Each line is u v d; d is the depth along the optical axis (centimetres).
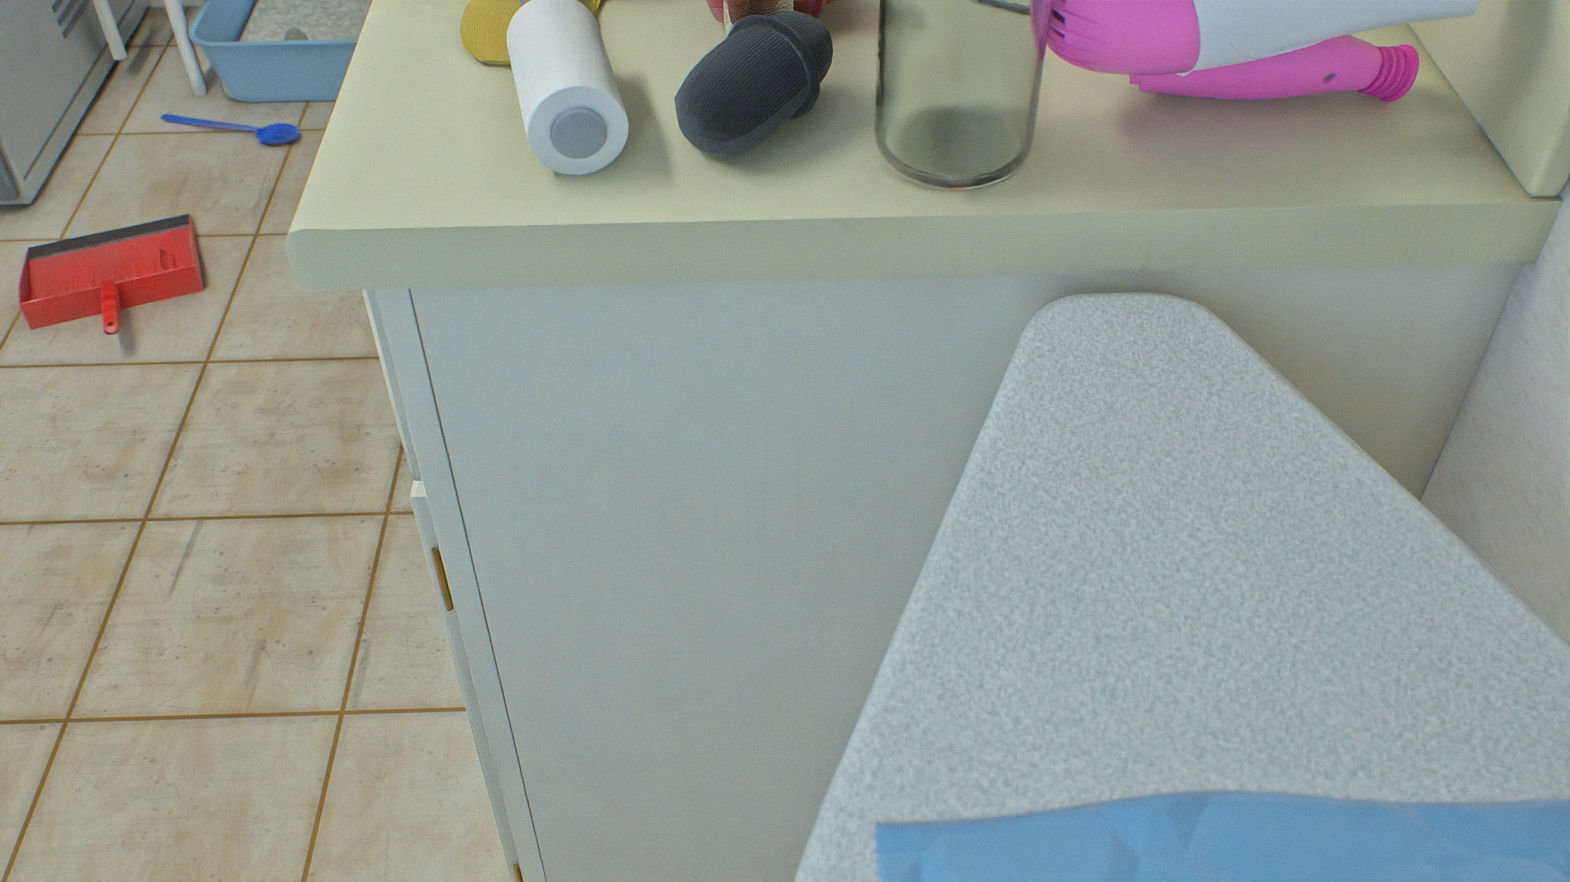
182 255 222.8
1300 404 67.5
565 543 90.2
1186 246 74.5
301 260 73.4
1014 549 61.1
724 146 74.5
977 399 82.8
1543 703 55.3
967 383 81.9
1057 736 54.4
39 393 200.6
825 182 74.9
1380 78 78.3
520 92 75.1
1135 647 57.4
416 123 79.3
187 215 230.9
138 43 271.5
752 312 77.9
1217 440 65.8
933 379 81.6
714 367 80.5
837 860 50.7
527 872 117.3
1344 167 75.5
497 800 114.6
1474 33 78.0
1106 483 63.9
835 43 85.3
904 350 80.1
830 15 87.8
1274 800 52.2
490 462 85.1
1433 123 78.6
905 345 79.8
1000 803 52.3
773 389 81.8
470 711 106.4
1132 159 76.2
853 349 79.9
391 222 72.6
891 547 91.3
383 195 74.3
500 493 86.9
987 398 82.8
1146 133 78.0
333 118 79.8
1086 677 56.3
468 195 74.3
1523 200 73.3
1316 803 52.1
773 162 76.3
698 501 87.9
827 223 72.8
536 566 91.6
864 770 53.4
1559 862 50.4
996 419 67.2
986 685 56.1
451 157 76.8
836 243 73.7
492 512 88.0
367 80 82.5
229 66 249.0
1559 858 50.5
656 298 77.0
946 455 85.8
